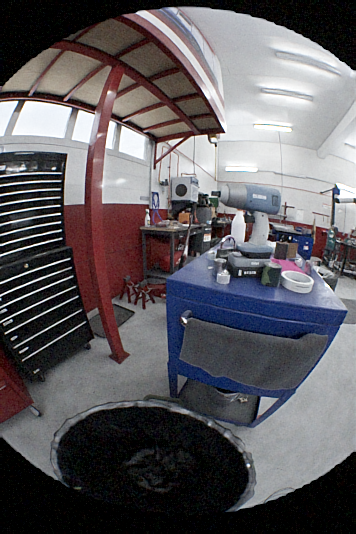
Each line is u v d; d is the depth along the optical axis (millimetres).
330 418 327
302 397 632
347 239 2695
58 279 790
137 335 1396
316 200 4243
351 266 2885
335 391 528
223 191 357
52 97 471
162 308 1880
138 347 1247
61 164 690
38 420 282
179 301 399
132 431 320
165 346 1290
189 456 372
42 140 706
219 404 626
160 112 1336
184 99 1032
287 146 4098
